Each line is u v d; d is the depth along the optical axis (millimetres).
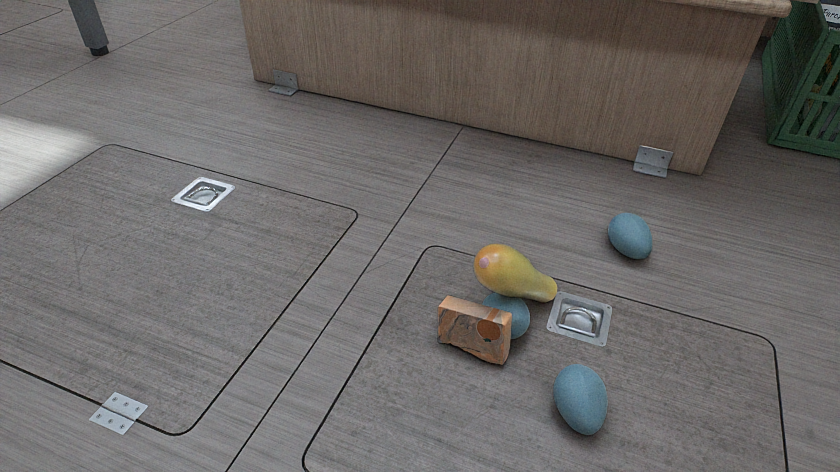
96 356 703
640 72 961
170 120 1151
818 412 664
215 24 1556
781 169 1061
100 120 1145
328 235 888
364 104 1221
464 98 1119
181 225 899
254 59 1257
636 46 938
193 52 1410
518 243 883
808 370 710
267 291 794
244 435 626
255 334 735
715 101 944
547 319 765
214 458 605
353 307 774
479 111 1124
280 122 1154
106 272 815
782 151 1110
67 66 1333
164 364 696
